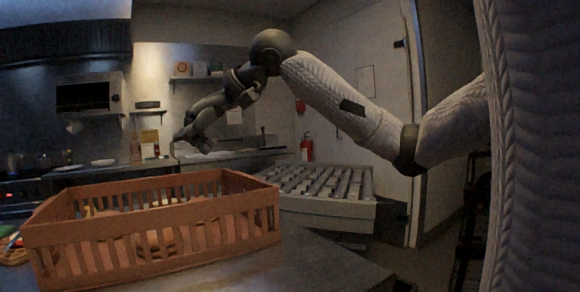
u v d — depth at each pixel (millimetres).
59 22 1256
